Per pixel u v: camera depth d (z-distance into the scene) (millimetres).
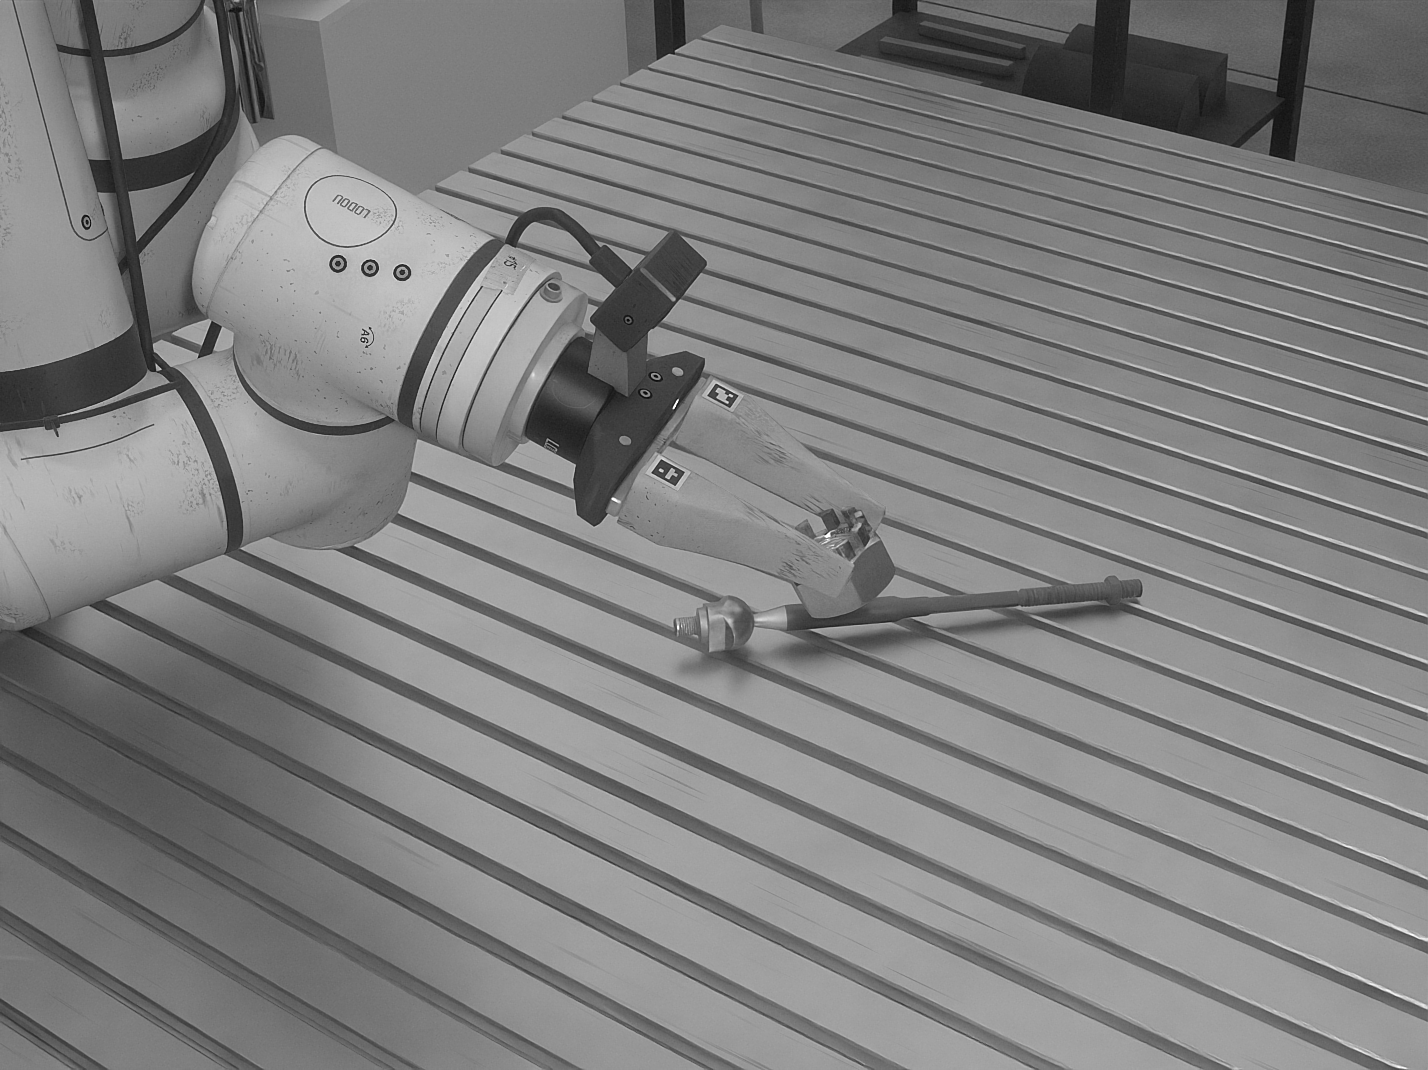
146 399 1042
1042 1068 1058
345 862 1186
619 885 1162
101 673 1350
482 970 1114
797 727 1267
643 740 1273
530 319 979
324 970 1117
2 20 947
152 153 1246
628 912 1145
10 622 1030
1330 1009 1071
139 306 1088
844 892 1156
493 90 2568
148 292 1329
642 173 1899
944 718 1269
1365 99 3937
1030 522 1434
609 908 1148
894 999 1104
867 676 1304
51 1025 1090
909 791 1223
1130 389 1569
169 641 1369
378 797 1228
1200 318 1653
